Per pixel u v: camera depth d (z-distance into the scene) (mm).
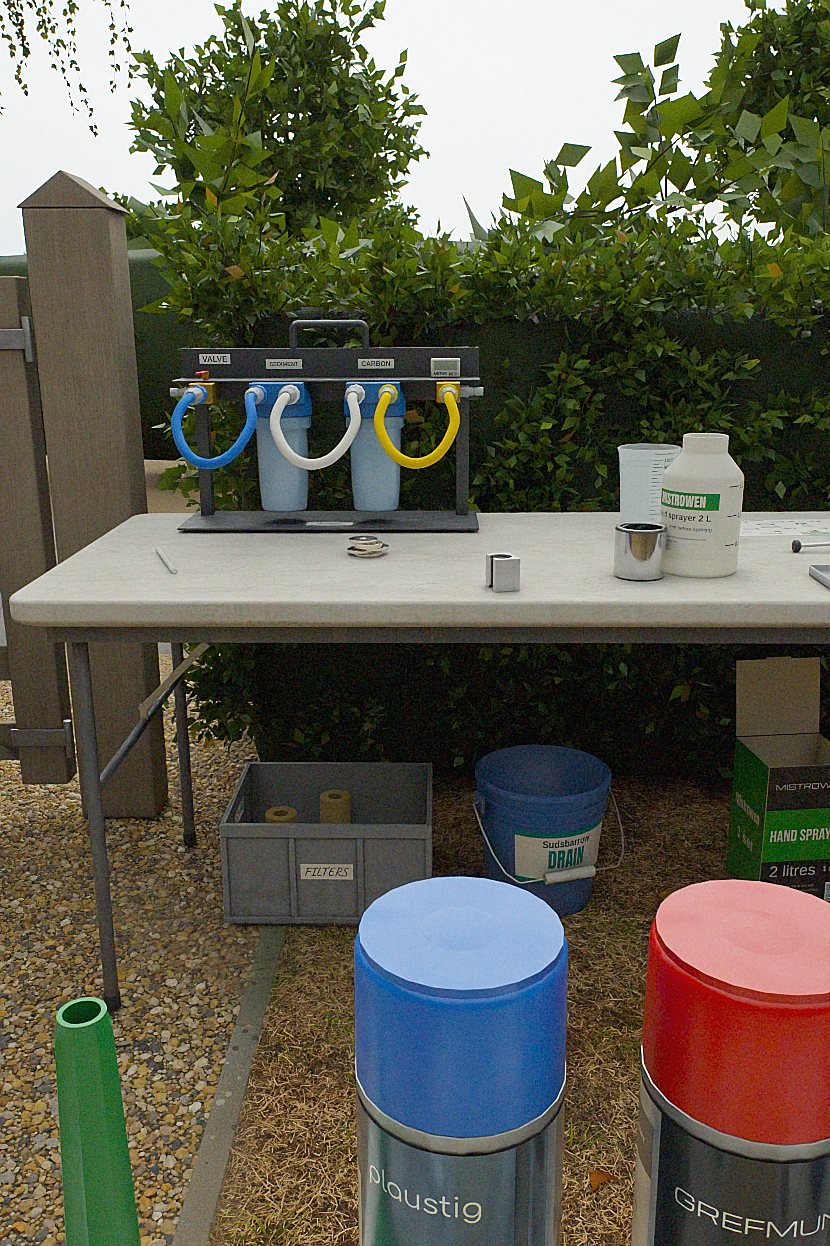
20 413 2309
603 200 7564
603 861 2343
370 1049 318
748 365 2348
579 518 2195
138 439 2398
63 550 2374
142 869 2320
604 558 1833
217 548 1935
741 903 340
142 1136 1574
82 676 1680
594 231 7699
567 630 1607
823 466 2442
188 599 1586
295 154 41851
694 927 326
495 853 2120
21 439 2324
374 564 1802
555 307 2386
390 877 2054
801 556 1836
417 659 2630
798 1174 308
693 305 2446
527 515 2232
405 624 1578
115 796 2534
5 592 2420
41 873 2309
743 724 2207
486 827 2131
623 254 2315
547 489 2412
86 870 2327
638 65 8037
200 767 2848
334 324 2078
